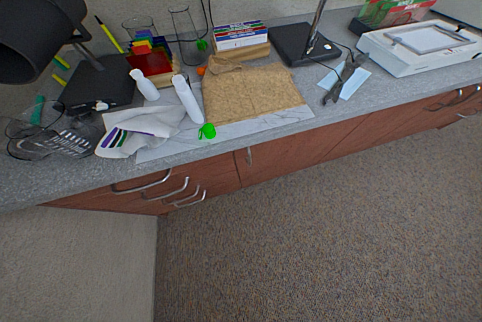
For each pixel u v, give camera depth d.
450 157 1.249
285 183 1.164
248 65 0.526
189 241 0.977
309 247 0.946
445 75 0.482
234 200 1.106
